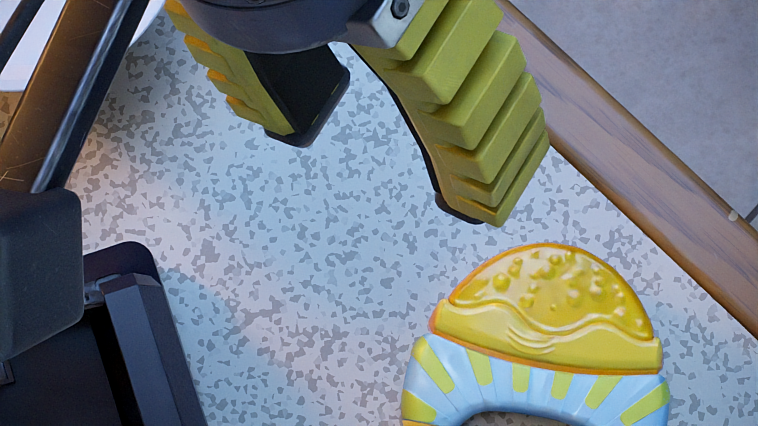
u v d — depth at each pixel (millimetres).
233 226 618
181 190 621
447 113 377
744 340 610
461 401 583
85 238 618
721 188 1393
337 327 611
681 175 622
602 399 582
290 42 356
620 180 621
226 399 606
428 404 584
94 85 312
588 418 582
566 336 586
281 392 606
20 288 299
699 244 616
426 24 361
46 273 304
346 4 351
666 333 610
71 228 308
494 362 585
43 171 308
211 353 609
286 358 609
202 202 620
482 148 388
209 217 619
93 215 619
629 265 615
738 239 617
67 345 597
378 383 607
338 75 442
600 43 1418
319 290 614
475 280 589
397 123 626
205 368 608
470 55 370
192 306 612
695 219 618
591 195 621
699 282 616
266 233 618
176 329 599
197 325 611
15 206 301
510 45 381
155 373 578
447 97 368
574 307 587
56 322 309
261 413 605
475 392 584
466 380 584
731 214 619
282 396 606
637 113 1406
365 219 619
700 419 604
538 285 588
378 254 616
